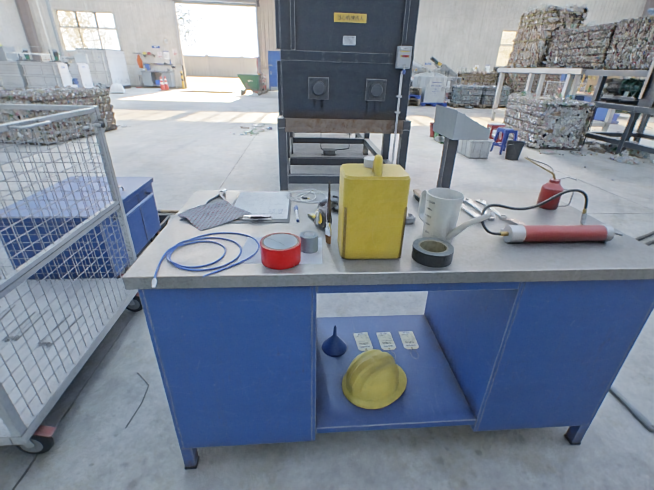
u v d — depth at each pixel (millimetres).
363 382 1308
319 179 3848
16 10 17870
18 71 13660
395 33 3271
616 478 1303
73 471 1267
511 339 1123
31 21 18259
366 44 3292
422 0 19489
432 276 964
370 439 1411
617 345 1176
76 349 1545
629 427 1495
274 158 5657
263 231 1157
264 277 921
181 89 19742
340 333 1691
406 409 1323
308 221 1243
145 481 1244
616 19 20707
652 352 1909
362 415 1294
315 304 999
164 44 19436
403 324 1765
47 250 1314
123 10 18600
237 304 977
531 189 4557
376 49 3318
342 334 1685
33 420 1240
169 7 18702
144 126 8069
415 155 6178
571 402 1293
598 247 1125
